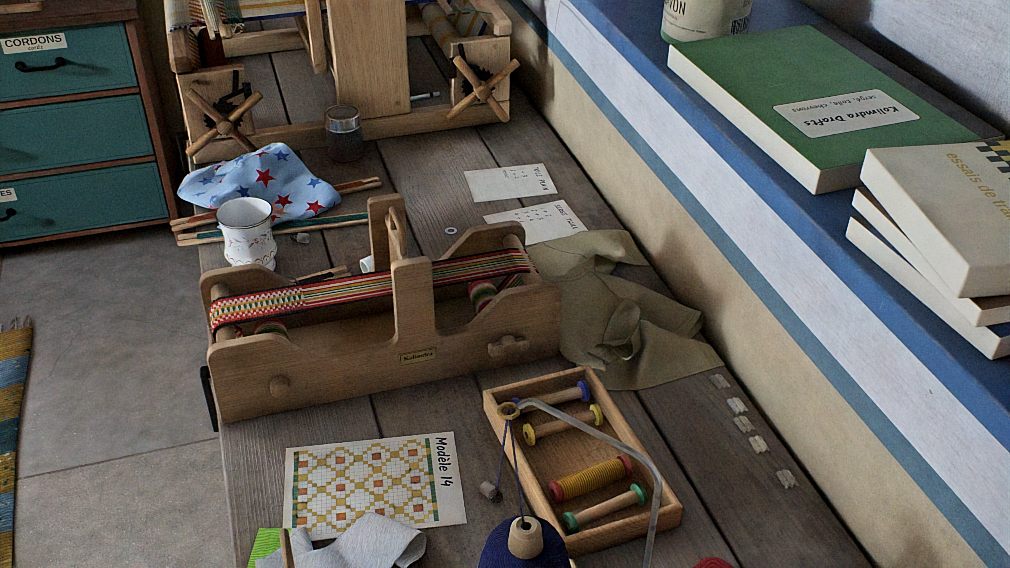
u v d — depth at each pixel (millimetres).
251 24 2299
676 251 1471
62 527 2094
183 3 1835
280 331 1302
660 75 900
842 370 1099
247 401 1247
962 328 598
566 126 1841
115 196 2800
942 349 593
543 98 1943
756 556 1101
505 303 1284
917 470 999
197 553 2043
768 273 1220
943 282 599
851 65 861
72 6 2509
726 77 839
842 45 896
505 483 1183
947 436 945
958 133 763
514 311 1297
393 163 1790
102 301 2715
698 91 862
